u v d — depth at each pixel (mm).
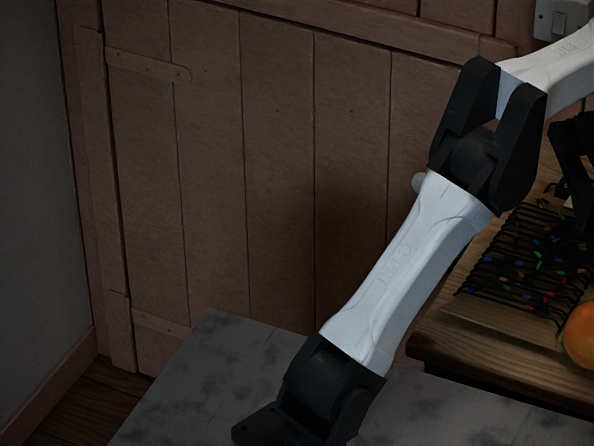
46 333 2710
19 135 2449
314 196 2386
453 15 2087
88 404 2795
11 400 2660
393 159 2266
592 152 1731
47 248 2631
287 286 2527
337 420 1512
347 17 2153
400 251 1521
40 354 2711
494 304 1817
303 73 2250
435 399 1683
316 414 1560
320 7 2165
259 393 1694
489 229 1952
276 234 2469
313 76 2247
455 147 1525
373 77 2195
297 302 2538
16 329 2611
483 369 1766
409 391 1693
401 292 1510
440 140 1536
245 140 2381
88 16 2381
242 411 1673
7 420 2666
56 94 2516
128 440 1641
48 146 2540
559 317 1798
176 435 1647
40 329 2686
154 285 2680
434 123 2192
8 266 2531
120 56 2397
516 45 2059
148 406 1680
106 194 2601
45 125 2513
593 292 1858
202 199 2501
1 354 2587
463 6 2070
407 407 1674
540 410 1667
